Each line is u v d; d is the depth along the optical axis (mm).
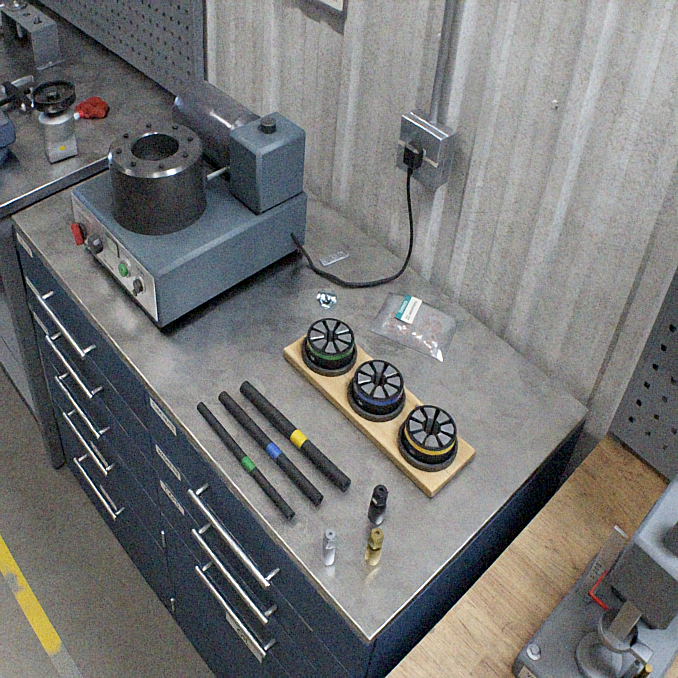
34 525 2161
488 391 1342
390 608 1052
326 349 1308
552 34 1104
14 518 2172
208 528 1347
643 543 767
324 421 1278
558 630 978
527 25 1140
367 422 1257
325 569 1090
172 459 1376
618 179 1121
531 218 1301
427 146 1341
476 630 1032
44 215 1638
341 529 1138
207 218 1424
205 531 1344
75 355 1635
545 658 951
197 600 1643
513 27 1162
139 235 1380
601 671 924
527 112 1206
